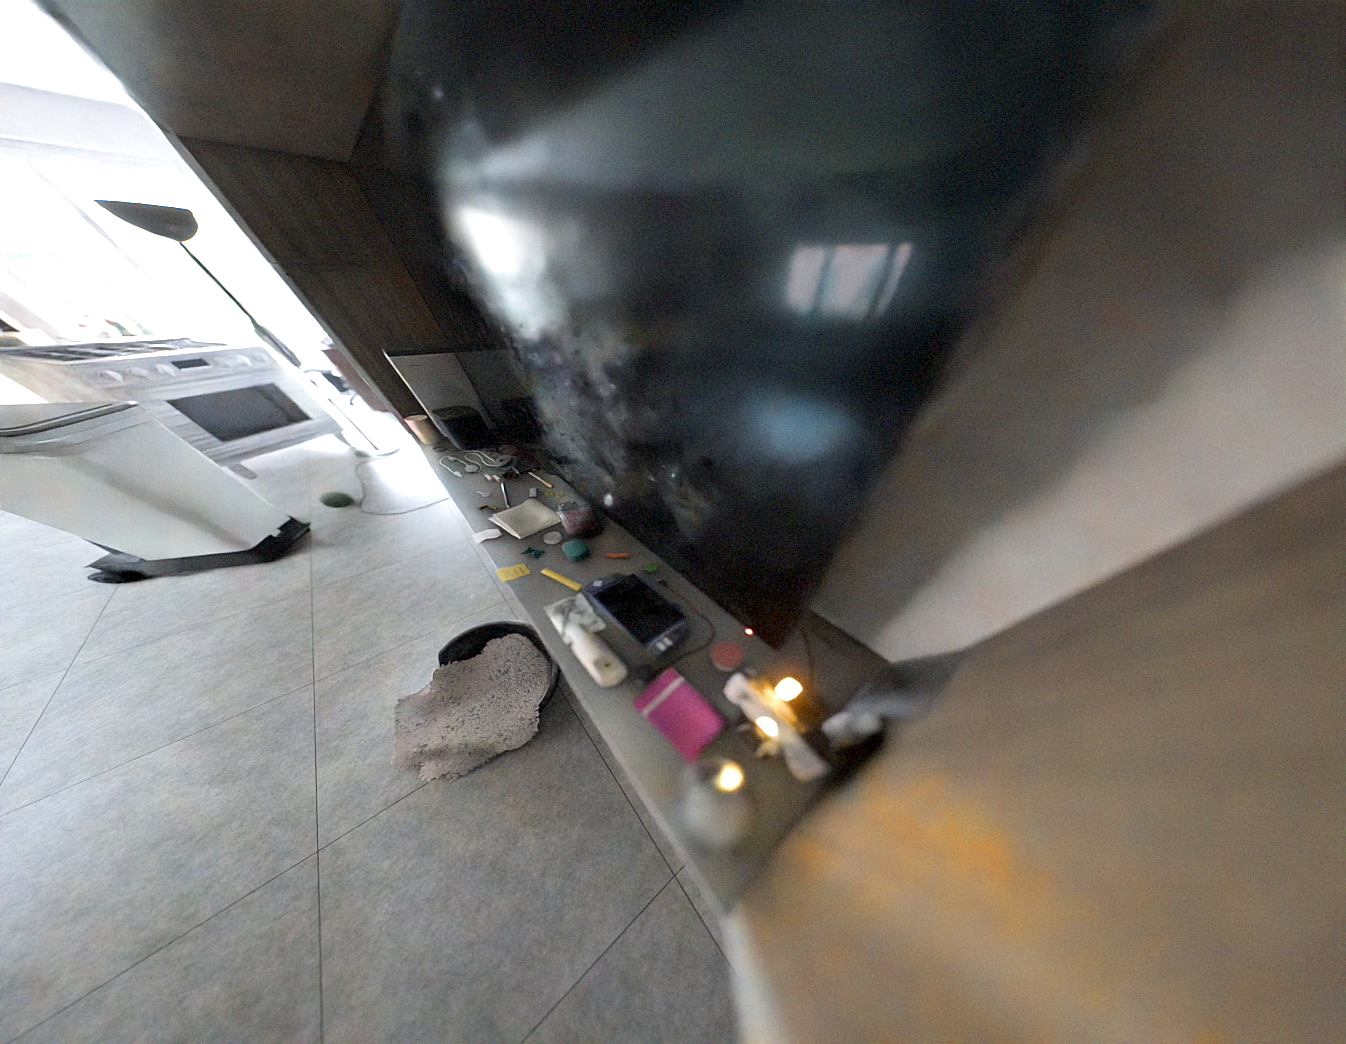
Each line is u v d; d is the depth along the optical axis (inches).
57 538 65.73
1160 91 6.42
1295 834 3.27
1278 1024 2.56
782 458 11.23
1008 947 4.42
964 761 8.75
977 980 4.39
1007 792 6.68
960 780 8.21
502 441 50.03
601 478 27.12
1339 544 5.43
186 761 36.71
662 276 10.62
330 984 25.48
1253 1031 2.61
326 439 108.40
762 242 7.83
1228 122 6.14
